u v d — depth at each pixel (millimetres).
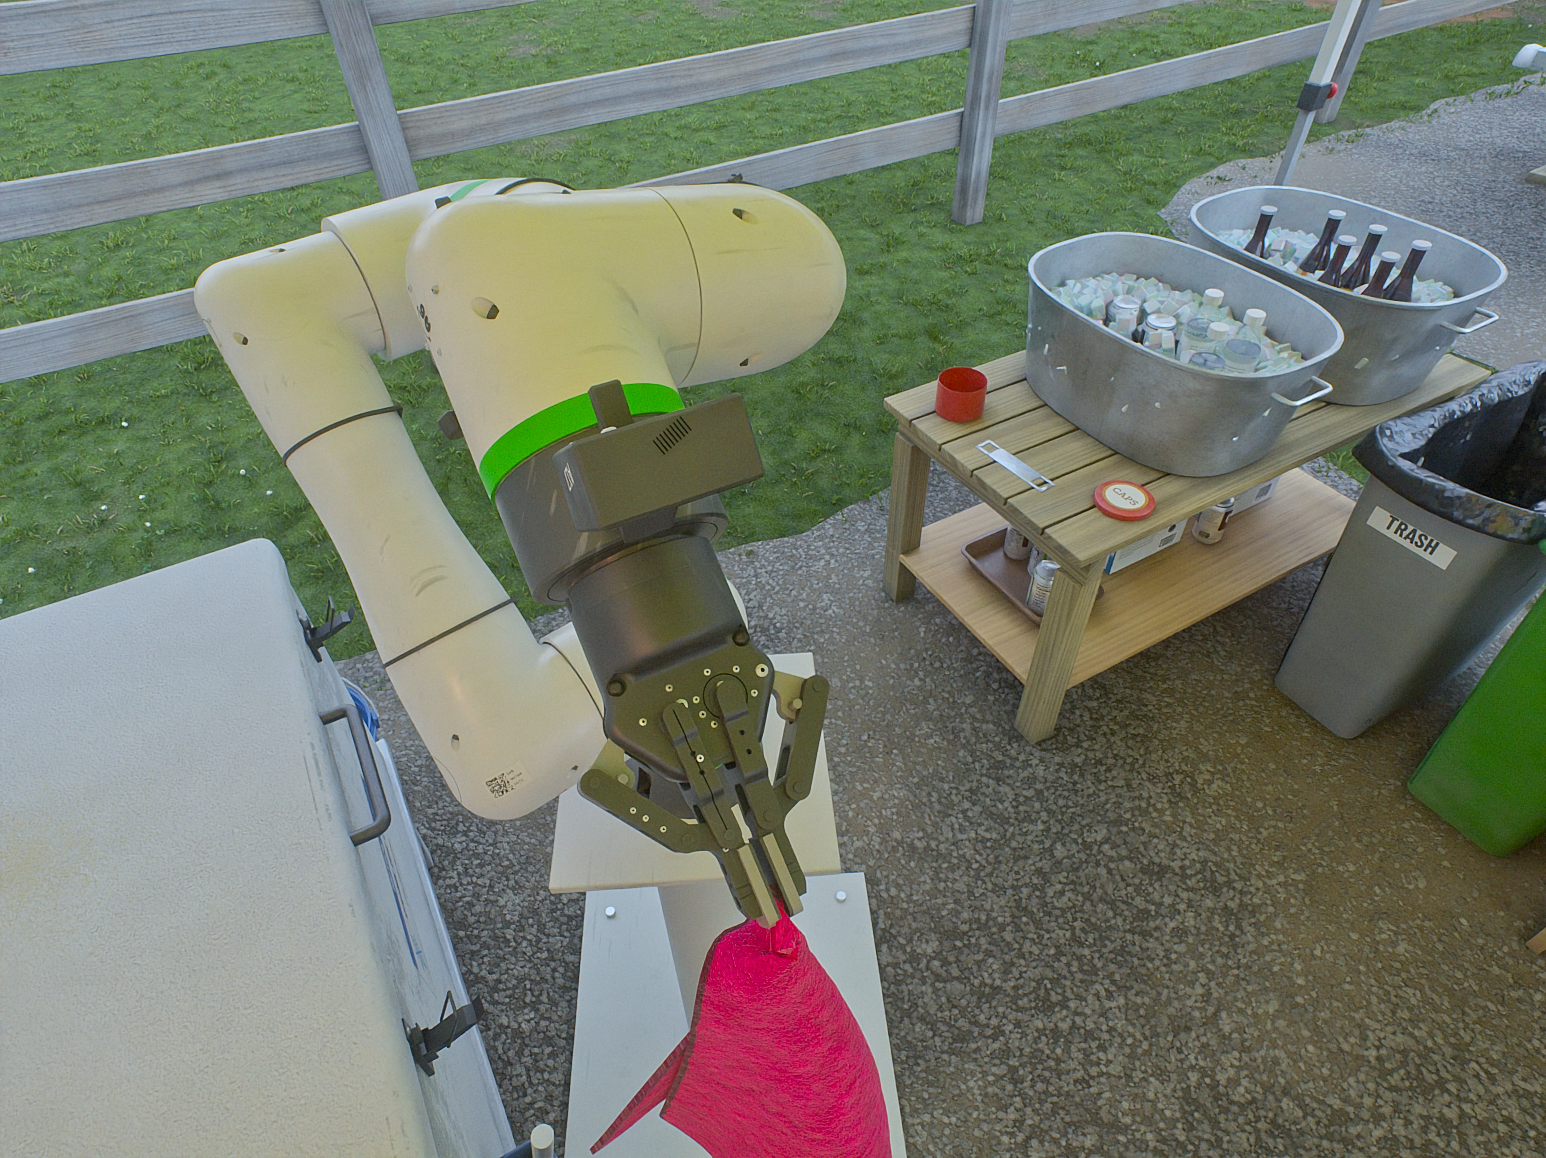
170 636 1114
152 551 2530
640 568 397
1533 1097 1447
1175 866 1742
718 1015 433
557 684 774
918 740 1976
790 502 2582
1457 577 1584
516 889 1758
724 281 456
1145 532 1602
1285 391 1567
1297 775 1877
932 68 5536
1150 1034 1526
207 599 1159
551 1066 1525
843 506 2561
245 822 920
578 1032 1551
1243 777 1878
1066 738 1965
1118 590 2062
